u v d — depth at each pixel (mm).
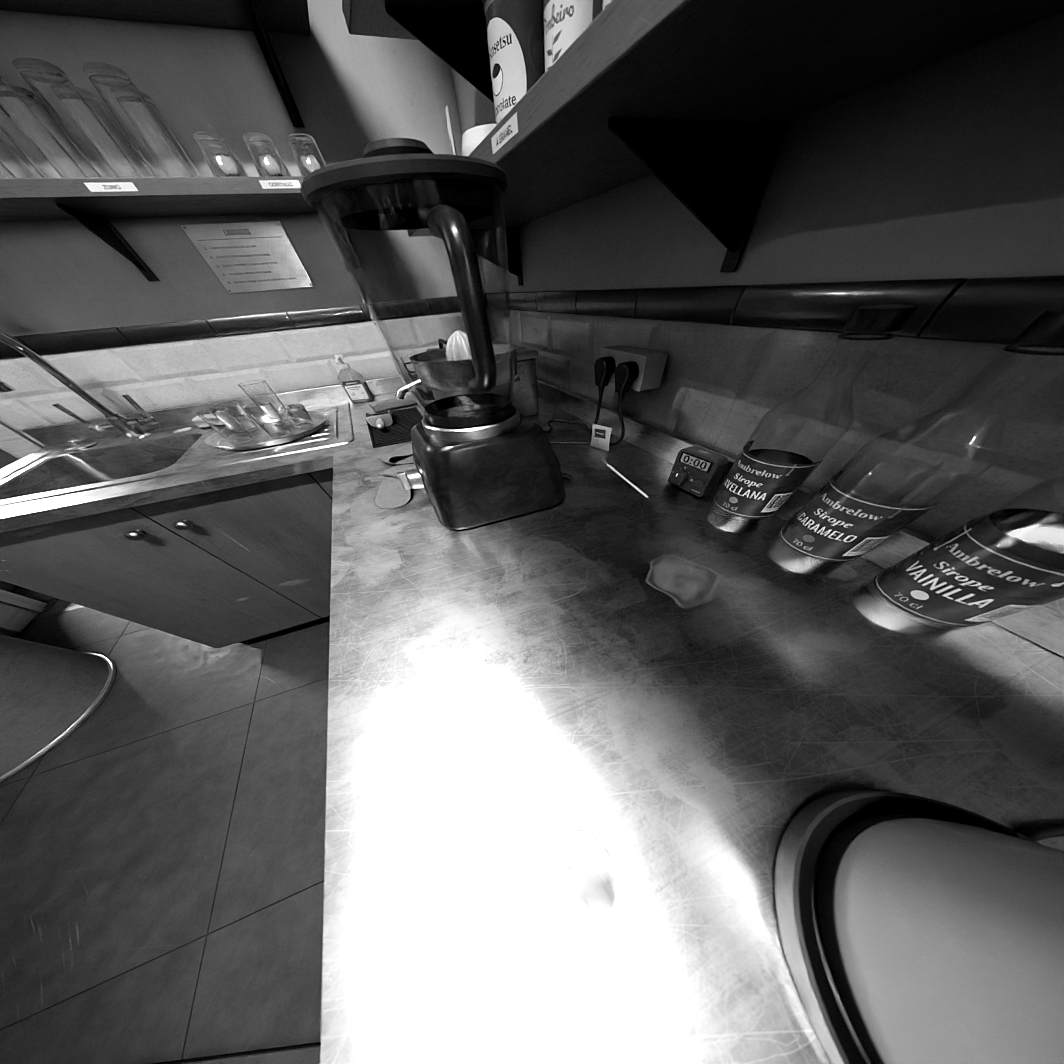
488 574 393
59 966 661
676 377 522
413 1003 160
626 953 167
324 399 1082
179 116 630
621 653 300
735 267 375
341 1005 161
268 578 971
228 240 766
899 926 132
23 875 774
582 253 587
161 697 1109
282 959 649
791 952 159
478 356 258
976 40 199
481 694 278
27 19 523
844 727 241
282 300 879
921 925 127
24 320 754
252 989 623
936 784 212
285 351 967
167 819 841
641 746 240
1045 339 176
